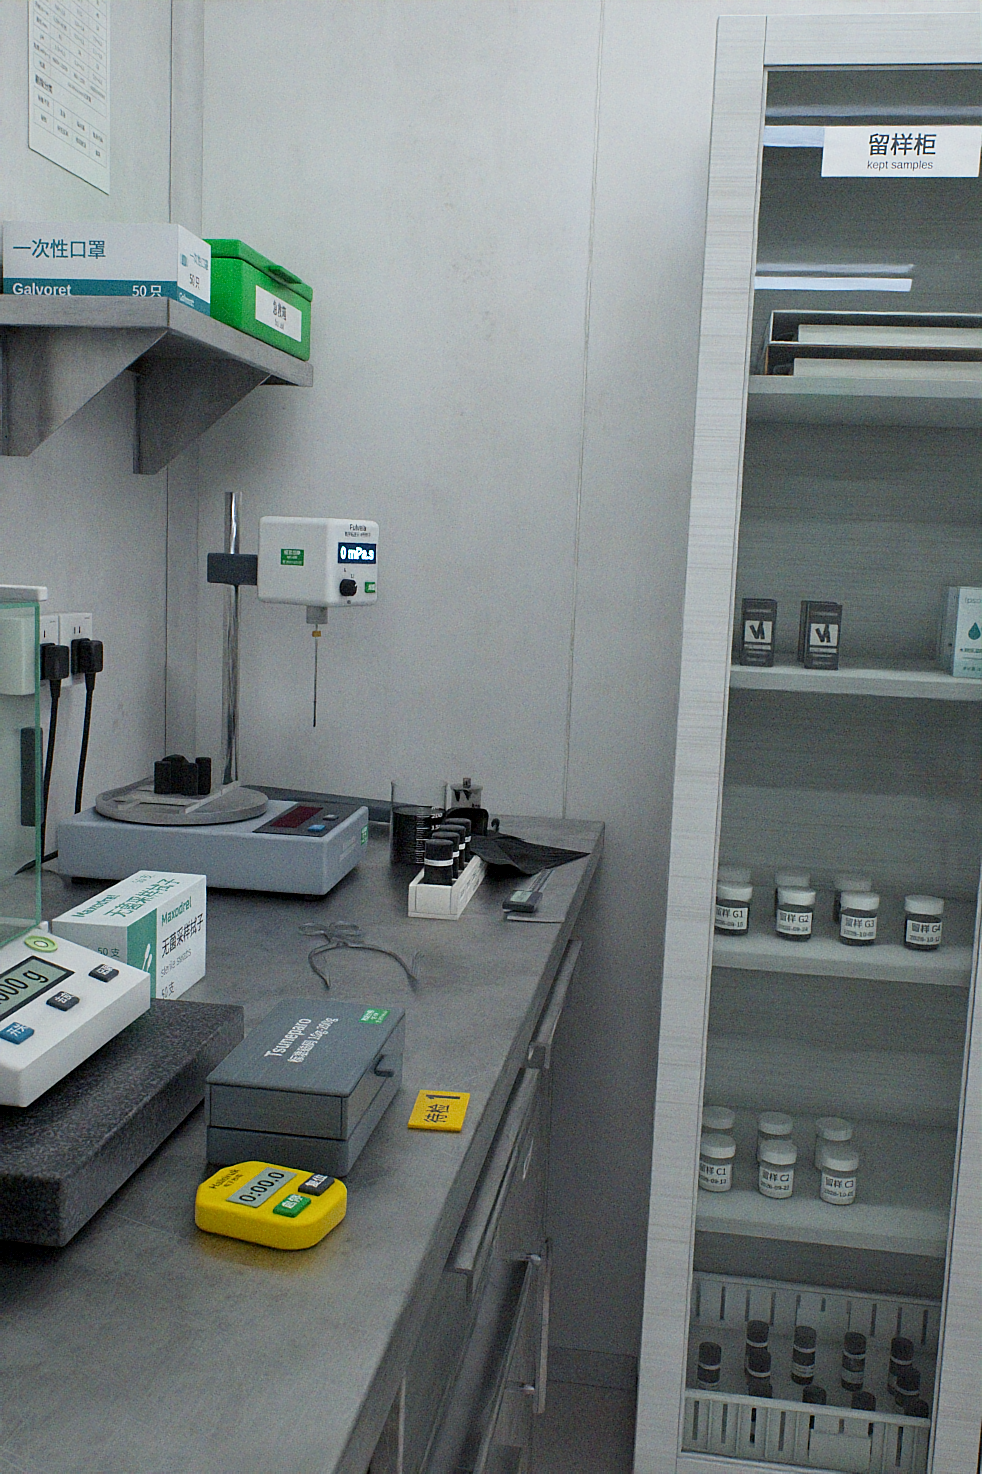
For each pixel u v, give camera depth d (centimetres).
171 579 203.5
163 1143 88.4
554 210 190.9
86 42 167.5
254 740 207.0
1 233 151.1
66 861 151.4
